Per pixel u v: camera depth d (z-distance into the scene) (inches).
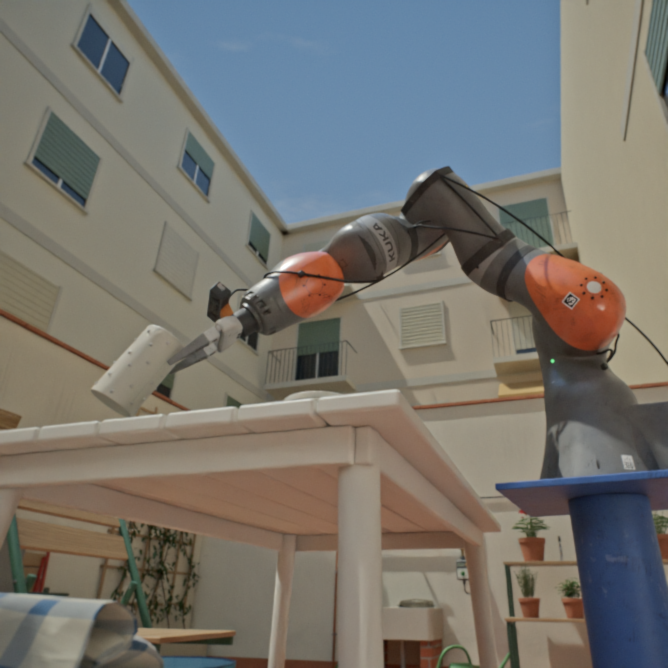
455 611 157.56
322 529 58.26
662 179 211.02
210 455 25.78
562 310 40.78
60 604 17.27
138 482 36.55
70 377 147.10
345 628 20.78
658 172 215.25
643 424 37.16
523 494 36.54
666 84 189.31
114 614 18.05
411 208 48.51
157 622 162.09
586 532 35.88
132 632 18.03
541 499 38.17
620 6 240.39
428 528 56.56
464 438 178.96
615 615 32.96
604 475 32.88
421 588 163.14
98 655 16.65
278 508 45.80
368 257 44.15
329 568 174.34
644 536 34.60
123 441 27.27
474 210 45.31
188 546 185.25
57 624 16.69
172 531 178.45
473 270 46.49
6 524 29.91
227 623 176.96
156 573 168.80
